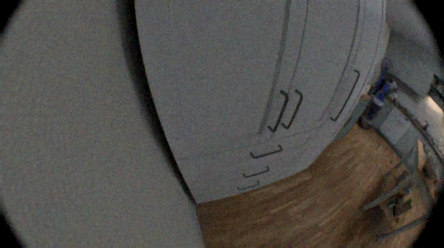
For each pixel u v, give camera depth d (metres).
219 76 0.309
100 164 0.119
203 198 0.900
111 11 0.132
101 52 0.134
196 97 0.332
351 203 0.850
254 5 0.204
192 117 0.372
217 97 0.348
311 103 0.476
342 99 0.537
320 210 0.898
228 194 0.984
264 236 0.798
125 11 0.186
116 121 0.181
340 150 1.485
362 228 0.556
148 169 0.283
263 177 0.900
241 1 0.194
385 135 1.469
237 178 0.776
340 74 0.406
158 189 0.311
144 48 0.214
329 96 0.482
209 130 0.424
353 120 1.304
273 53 0.296
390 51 0.975
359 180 1.045
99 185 0.105
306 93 0.427
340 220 0.745
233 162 0.613
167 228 0.261
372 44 0.315
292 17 0.226
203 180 0.658
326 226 0.746
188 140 0.426
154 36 0.204
